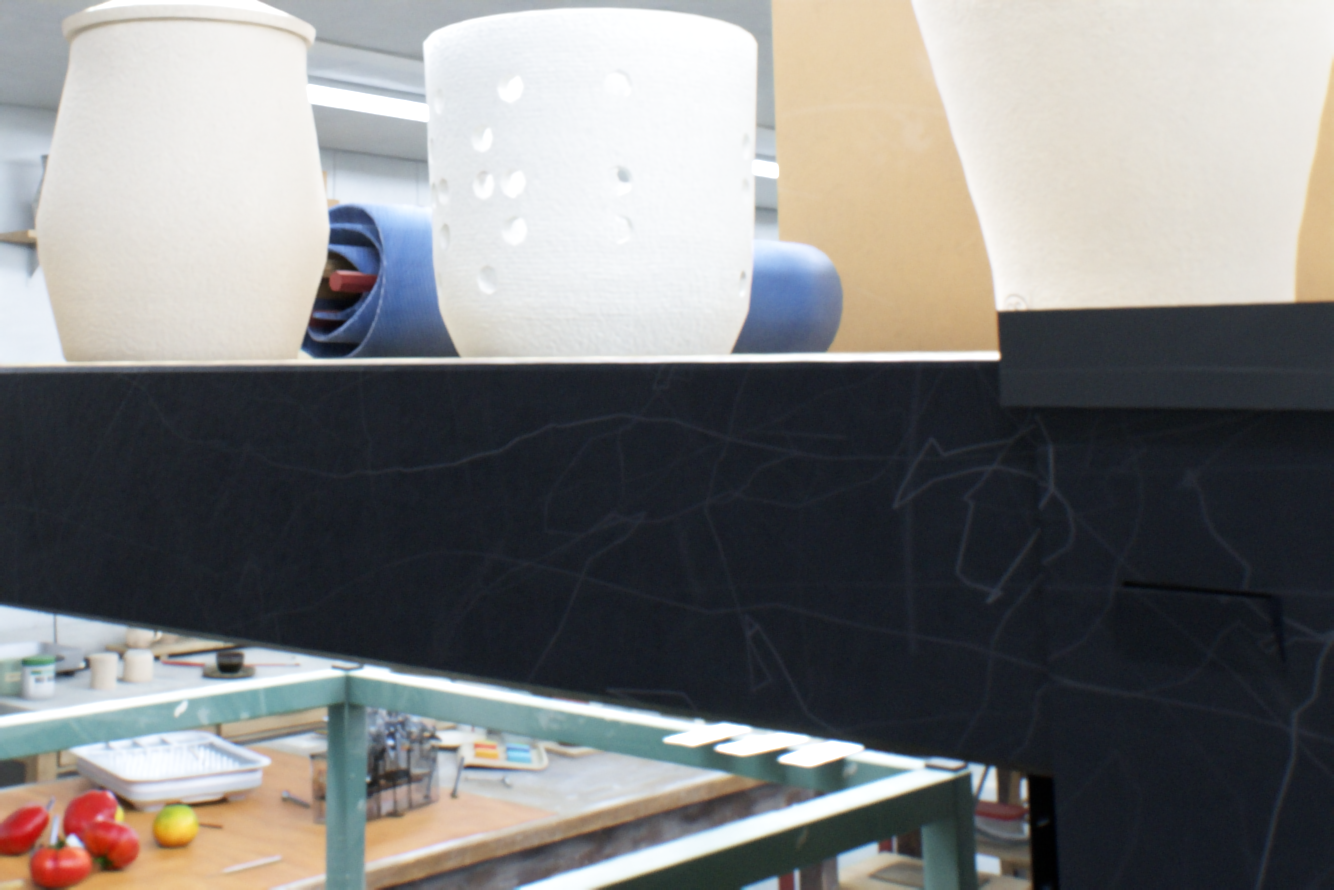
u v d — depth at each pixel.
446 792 3.480
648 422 0.265
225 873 2.889
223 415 0.334
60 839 2.829
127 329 0.494
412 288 0.576
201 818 3.258
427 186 6.975
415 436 0.298
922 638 0.230
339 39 4.554
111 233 0.493
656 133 0.401
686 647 0.255
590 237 0.397
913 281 0.758
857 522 0.238
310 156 0.525
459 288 0.415
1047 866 1.058
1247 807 0.198
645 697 0.259
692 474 0.258
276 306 0.506
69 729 1.286
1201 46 0.502
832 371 0.244
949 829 1.098
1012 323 0.222
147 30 0.508
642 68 0.403
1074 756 0.212
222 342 0.496
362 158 6.736
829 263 0.738
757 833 0.951
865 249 0.777
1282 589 0.199
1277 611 0.198
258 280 0.500
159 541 0.343
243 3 0.518
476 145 0.413
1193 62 0.503
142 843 3.077
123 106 0.503
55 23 4.373
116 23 0.512
